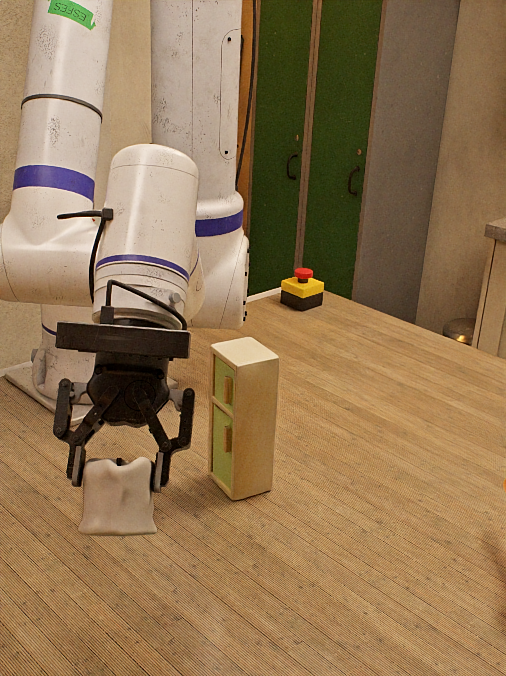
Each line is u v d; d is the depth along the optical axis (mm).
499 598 988
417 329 1738
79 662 866
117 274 829
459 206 3238
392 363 1578
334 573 1014
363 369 1547
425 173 3191
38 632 902
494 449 1303
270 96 3161
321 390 1460
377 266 3157
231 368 1075
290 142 3149
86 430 812
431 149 3167
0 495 1128
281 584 991
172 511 1113
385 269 3204
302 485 1185
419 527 1108
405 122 2988
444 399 1452
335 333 1698
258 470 1141
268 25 3078
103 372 832
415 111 3011
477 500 1172
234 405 1083
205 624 924
